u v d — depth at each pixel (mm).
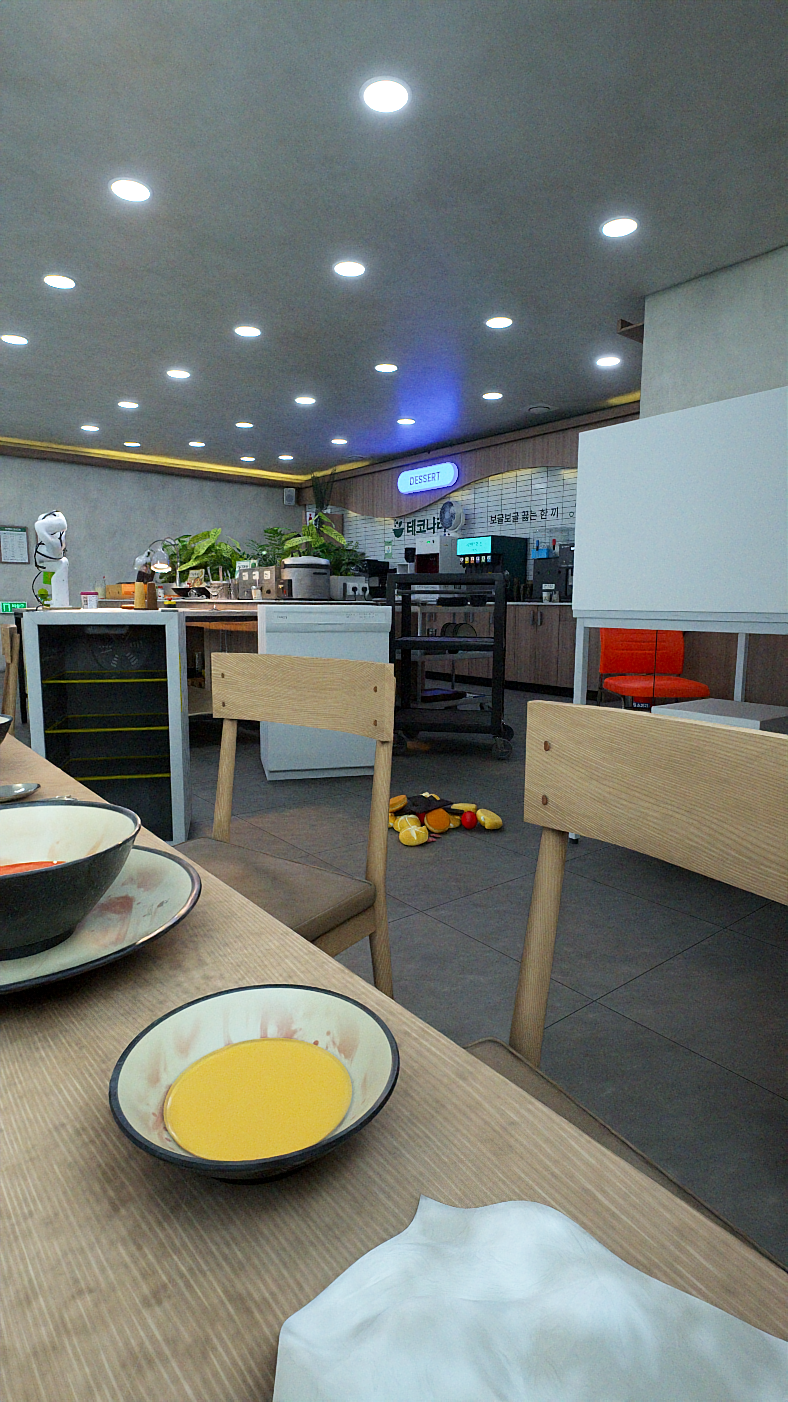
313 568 5023
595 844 2685
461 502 8613
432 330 5016
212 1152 202
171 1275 176
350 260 3989
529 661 7154
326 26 2371
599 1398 140
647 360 4464
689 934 1959
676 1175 1132
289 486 10861
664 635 4149
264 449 8987
